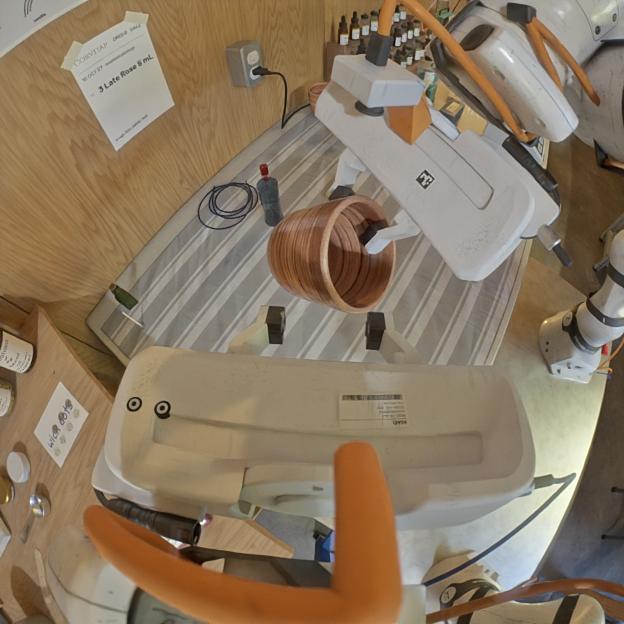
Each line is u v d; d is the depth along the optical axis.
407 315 0.563
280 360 0.149
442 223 0.183
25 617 0.212
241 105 0.644
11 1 0.124
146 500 0.106
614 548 0.793
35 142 0.304
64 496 0.325
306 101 0.832
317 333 0.557
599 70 0.097
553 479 0.106
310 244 0.206
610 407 1.116
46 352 0.413
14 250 0.362
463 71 0.139
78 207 0.445
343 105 0.219
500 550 0.482
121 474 0.103
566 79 0.119
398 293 0.580
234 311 0.579
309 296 0.235
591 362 0.555
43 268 0.434
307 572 0.063
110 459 0.106
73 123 0.344
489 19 0.107
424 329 0.552
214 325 0.570
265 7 0.476
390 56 0.742
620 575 0.699
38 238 0.397
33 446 0.352
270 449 0.118
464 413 0.124
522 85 0.095
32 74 0.231
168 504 0.107
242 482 0.104
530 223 0.154
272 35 0.555
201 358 0.148
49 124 0.308
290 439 0.121
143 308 0.589
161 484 0.102
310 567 0.066
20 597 0.231
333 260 0.294
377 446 0.118
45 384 0.392
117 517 0.062
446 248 0.183
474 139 0.158
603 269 1.425
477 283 0.582
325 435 0.122
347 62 0.124
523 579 0.439
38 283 0.437
